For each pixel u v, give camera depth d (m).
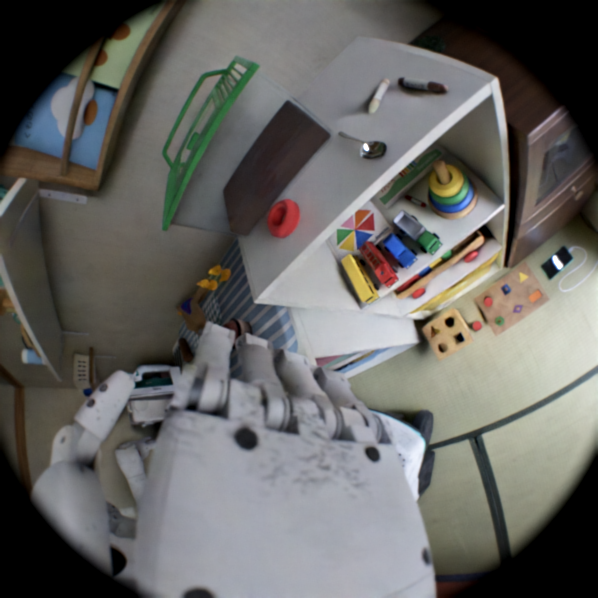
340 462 0.054
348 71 0.245
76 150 0.231
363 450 0.061
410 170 0.443
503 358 0.691
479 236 0.514
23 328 0.340
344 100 0.248
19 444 0.640
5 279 0.207
